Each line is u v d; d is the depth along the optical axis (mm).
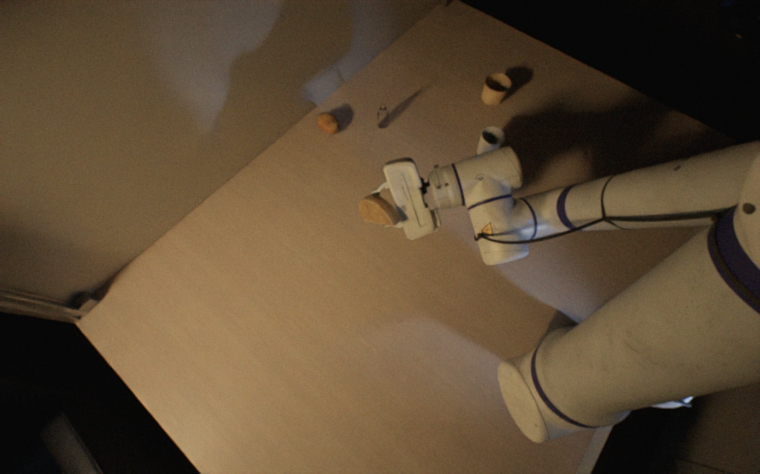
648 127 1220
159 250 1004
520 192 1102
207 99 863
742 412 1146
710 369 299
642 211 485
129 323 918
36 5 526
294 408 841
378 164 1139
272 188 1095
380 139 1181
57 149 667
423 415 839
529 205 707
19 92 572
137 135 776
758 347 254
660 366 340
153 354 887
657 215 467
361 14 1129
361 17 1138
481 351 902
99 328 912
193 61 775
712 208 396
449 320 933
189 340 903
